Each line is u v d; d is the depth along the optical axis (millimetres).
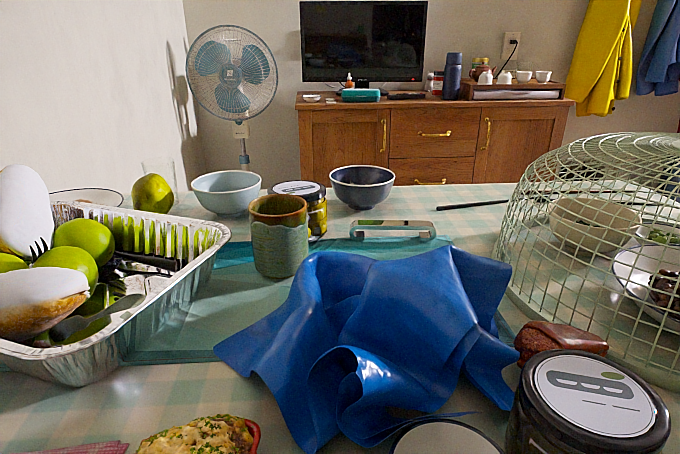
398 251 614
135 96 1401
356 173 803
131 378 396
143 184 681
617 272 496
